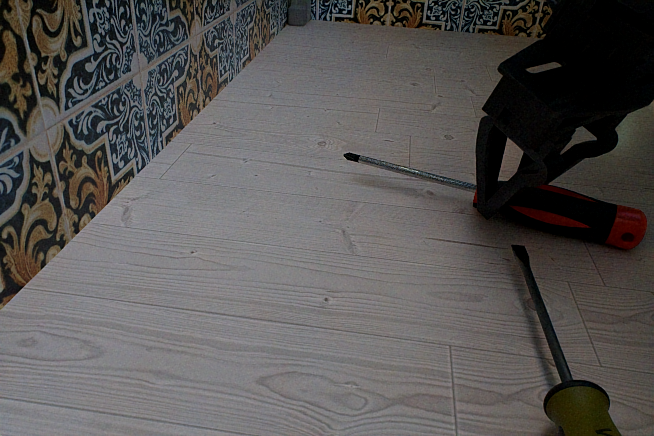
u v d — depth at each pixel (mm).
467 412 245
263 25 759
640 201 430
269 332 282
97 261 327
